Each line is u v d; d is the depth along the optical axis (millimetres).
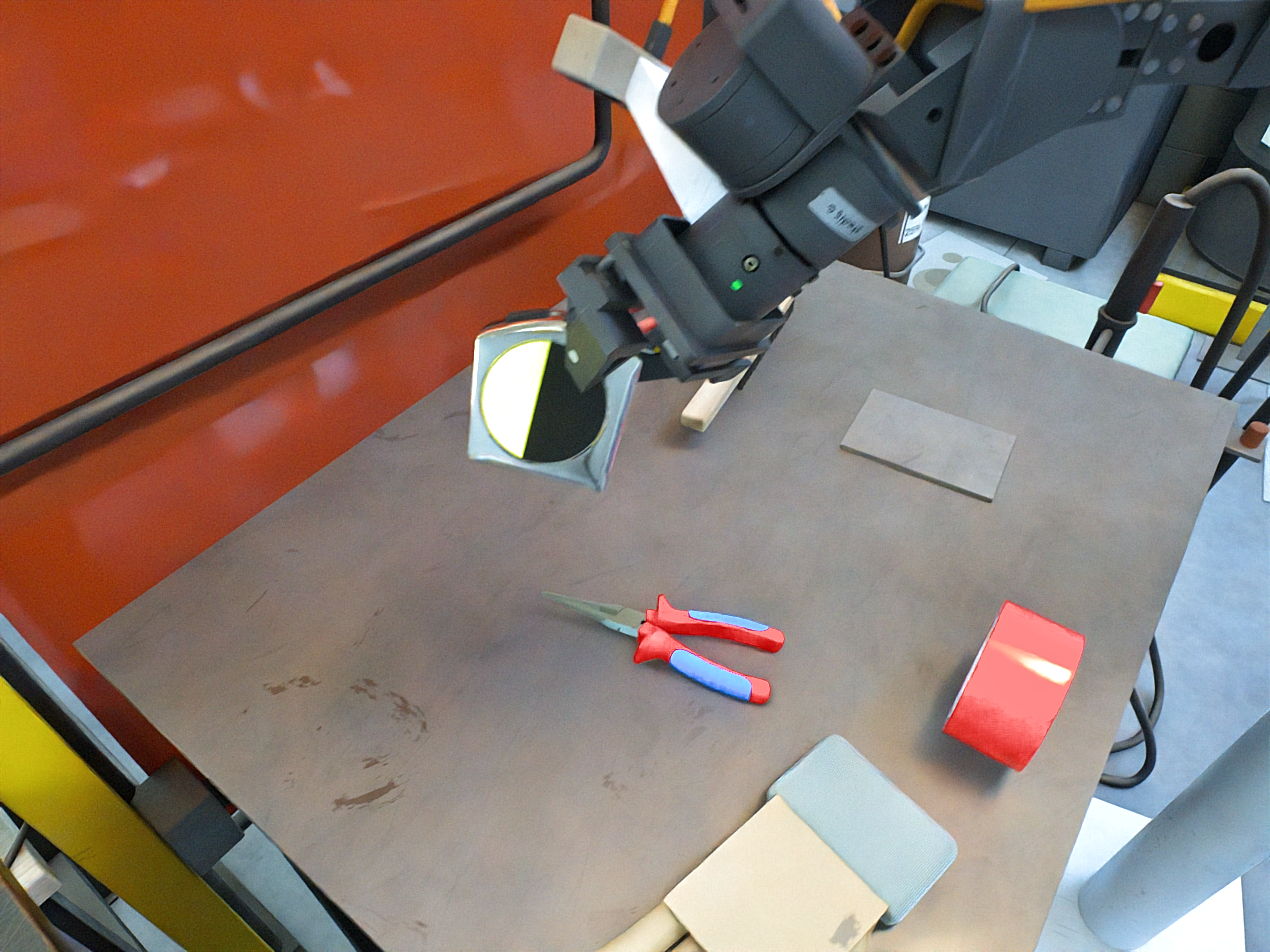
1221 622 1734
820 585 726
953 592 721
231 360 782
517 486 809
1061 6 288
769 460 834
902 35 353
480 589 723
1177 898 1144
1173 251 2464
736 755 618
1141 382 920
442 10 734
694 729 632
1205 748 1541
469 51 775
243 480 854
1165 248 916
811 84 324
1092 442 853
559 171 942
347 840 574
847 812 562
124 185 606
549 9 823
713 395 834
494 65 804
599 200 1135
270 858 1402
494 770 609
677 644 659
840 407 890
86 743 825
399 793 597
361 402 940
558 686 657
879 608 710
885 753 619
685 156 407
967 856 567
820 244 375
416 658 675
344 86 698
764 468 826
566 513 784
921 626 697
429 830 579
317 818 585
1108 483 812
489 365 434
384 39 706
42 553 715
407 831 579
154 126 603
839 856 543
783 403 895
